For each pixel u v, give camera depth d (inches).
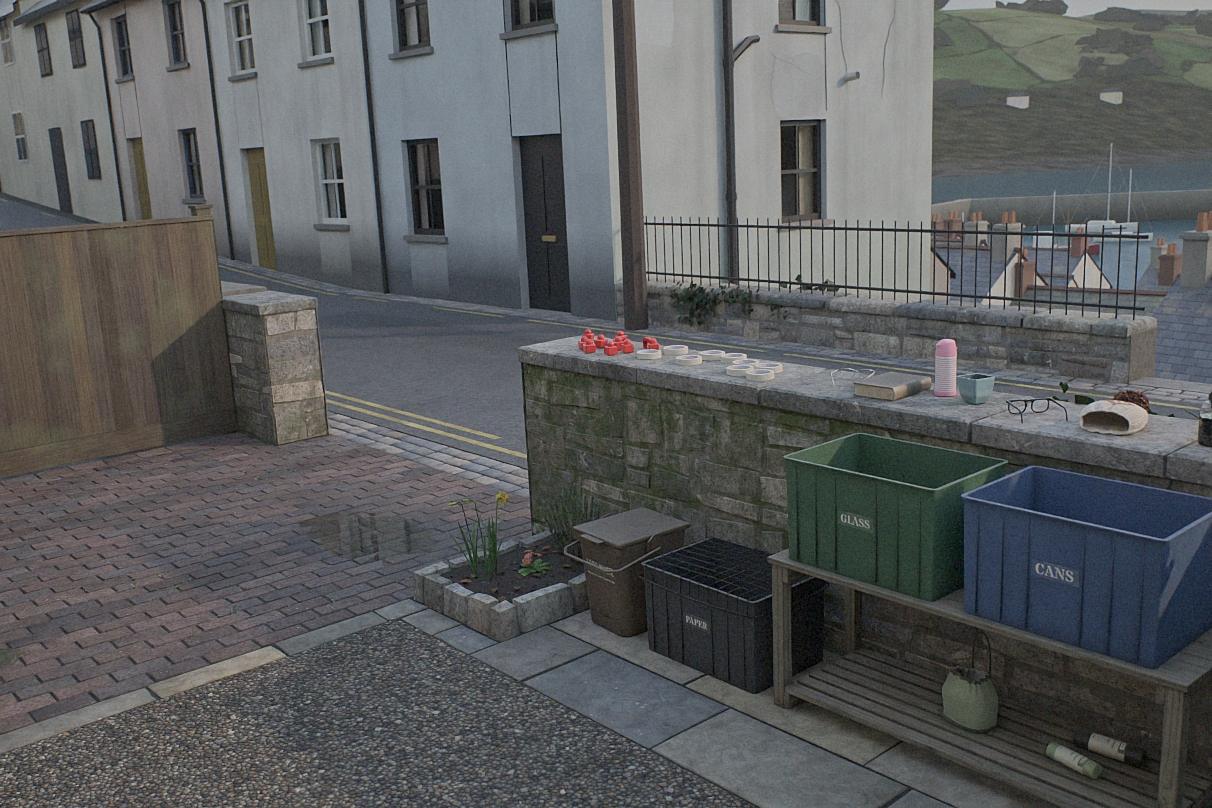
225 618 185.52
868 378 157.32
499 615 171.80
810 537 139.56
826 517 136.97
